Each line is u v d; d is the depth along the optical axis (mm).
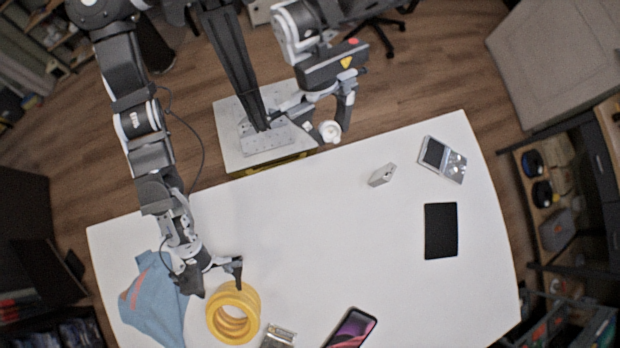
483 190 597
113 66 267
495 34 1449
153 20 1652
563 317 684
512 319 501
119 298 491
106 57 256
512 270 539
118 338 494
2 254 719
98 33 232
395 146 625
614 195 528
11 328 519
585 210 1020
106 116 1451
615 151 504
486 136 1415
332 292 544
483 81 1518
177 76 1508
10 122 1477
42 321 704
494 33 1456
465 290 534
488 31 1653
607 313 409
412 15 1646
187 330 514
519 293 1039
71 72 1567
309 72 235
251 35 1576
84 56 1446
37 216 1120
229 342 425
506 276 536
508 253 552
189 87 1485
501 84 1519
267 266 559
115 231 570
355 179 606
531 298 1141
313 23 242
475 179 605
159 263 535
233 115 930
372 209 589
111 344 1085
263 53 1538
